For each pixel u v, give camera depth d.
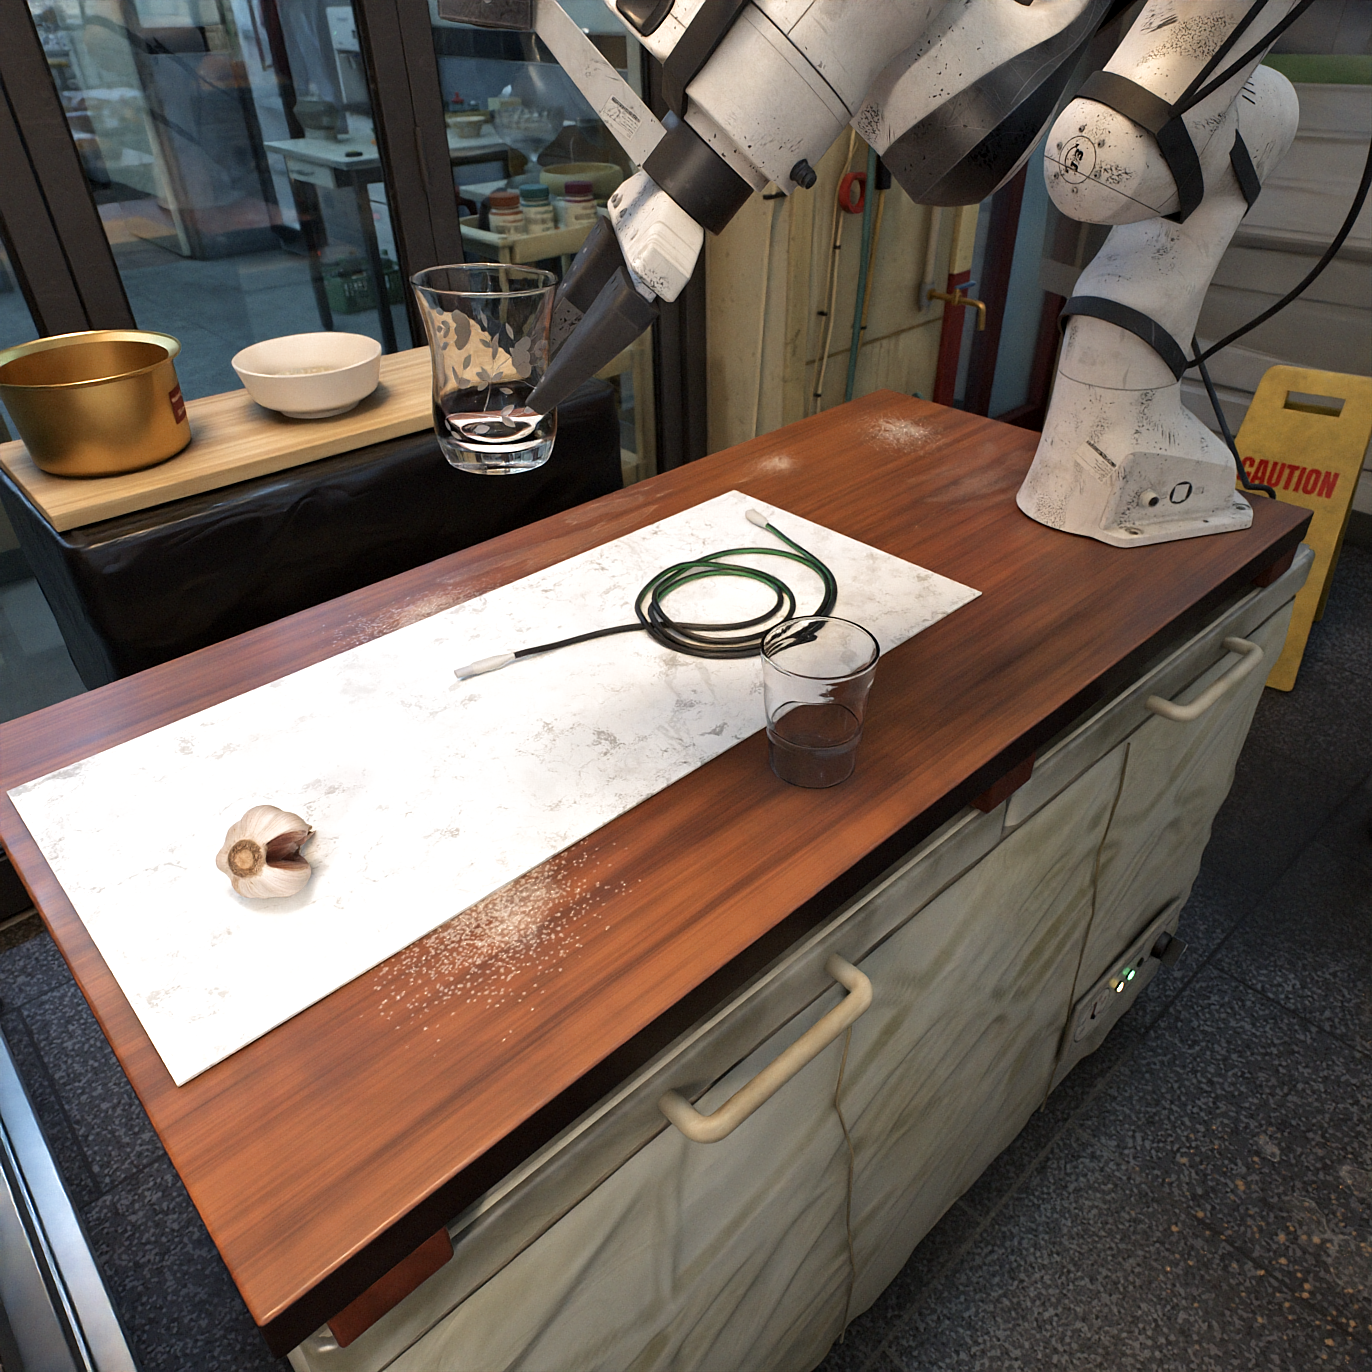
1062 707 0.785
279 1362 1.173
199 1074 0.531
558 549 1.008
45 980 1.625
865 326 2.158
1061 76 0.548
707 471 1.160
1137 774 1.010
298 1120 0.508
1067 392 0.974
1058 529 1.022
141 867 0.652
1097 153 0.797
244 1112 0.513
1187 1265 1.239
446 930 0.607
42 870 0.656
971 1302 1.207
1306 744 2.044
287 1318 0.442
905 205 2.128
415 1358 0.550
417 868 0.645
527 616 0.898
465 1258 0.533
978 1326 1.187
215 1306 1.223
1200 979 1.580
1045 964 1.077
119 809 0.698
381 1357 0.516
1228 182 0.860
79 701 0.809
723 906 0.618
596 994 0.566
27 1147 1.244
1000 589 0.926
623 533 1.035
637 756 0.733
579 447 1.224
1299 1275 1.228
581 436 1.220
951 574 0.951
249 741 0.757
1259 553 0.974
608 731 0.758
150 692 0.818
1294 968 1.595
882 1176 0.990
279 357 1.153
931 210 2.173
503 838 0.666
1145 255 0.911
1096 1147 1.360
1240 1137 1.370
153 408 0.973
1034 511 1.035
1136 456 0.959
